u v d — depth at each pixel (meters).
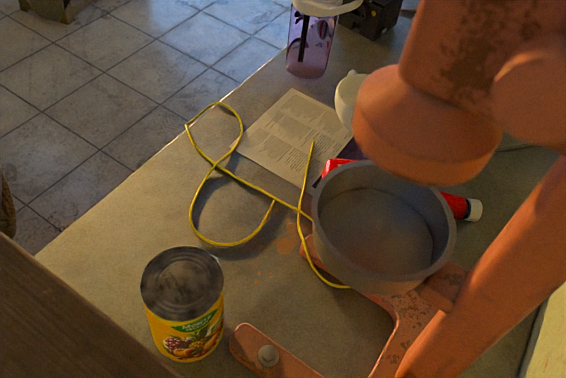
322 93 0.782
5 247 0.302
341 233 0.379
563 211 0.248
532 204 0.271
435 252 0.375
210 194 0.631
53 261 0.551
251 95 0.763
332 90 0.789
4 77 2.036
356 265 0.334
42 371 0.257
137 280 0.545
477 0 0.205
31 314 0.276
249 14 2.506
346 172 0.394
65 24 2.311
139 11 2.436
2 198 1.314
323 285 0.561
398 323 0.523
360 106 0.277
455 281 0.365
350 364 0.505
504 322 0.326
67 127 1.885
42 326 0.272
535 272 0.284
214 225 0.601
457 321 0.356
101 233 0.580
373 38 0.884
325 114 0.749
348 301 0.551
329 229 0.382
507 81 0.192
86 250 0.563
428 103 0.257
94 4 2.440
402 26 0.930
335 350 0.513
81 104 1.974
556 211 0.250
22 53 2.147
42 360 0.261
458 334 0.365
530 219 0.266
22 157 1.770
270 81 0.790
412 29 0.232
